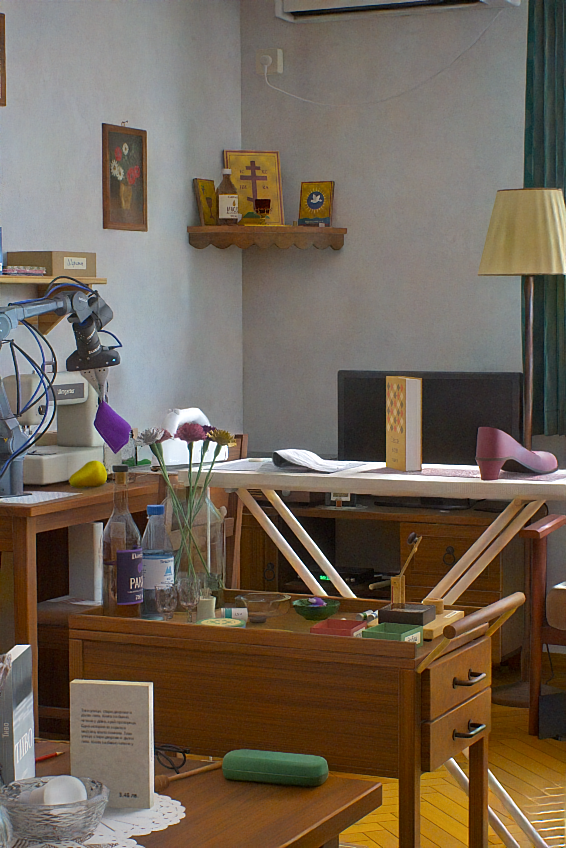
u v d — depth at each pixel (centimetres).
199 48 582.3
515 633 544.6
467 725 314.4
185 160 575.6
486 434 340.1
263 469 360.6
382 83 587.2
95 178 526.0
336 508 554.8
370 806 259.0
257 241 578.8
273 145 605.9
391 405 366.0
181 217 574.2
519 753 468.9
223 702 311.1
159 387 564.0
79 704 249.8
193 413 386.4
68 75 511.3
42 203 500.8
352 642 299.1
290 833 237.7
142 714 247.9
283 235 581.7
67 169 512.1
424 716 297.8
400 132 585.6
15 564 402.5
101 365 442.8
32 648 404.0
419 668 295.1
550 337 540.8
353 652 299.2
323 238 588.6
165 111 563.0
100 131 527.9
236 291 610.8
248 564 566.5
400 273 588.8
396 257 589.0
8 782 250.4
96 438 468.6
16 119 488.1
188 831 238.8
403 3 571.4
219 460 389.9
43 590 491.9
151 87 554.6
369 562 600.4
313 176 600.2
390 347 592.0
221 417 603.1
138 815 245.6
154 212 558.3
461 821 407.4
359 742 300.2
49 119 503.0
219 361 600.7
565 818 409.5
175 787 260.7
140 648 317.7
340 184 596.1
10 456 415.6
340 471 361.6
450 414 555.9
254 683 308.2
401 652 295.3
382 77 587.1
